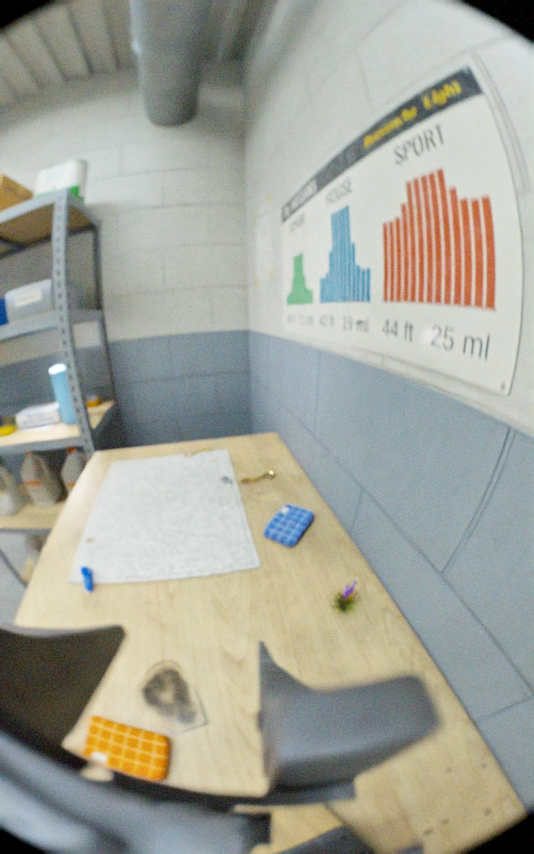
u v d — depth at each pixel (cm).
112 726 14.6
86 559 40.3
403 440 31.9
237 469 70.7
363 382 39.6
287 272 61.8
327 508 55.3
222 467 70.9
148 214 87.3
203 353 119.0
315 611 33.4
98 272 92.4
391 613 31.1
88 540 44.1
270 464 72.7
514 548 15.5
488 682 12.9
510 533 16.2
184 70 32.8
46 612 28.6
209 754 14.2
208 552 44.5
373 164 22.9
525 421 15.1
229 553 44.4
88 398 113.8
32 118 38.4
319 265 45.5
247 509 56.0
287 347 71.5
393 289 28.4
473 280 17.1
